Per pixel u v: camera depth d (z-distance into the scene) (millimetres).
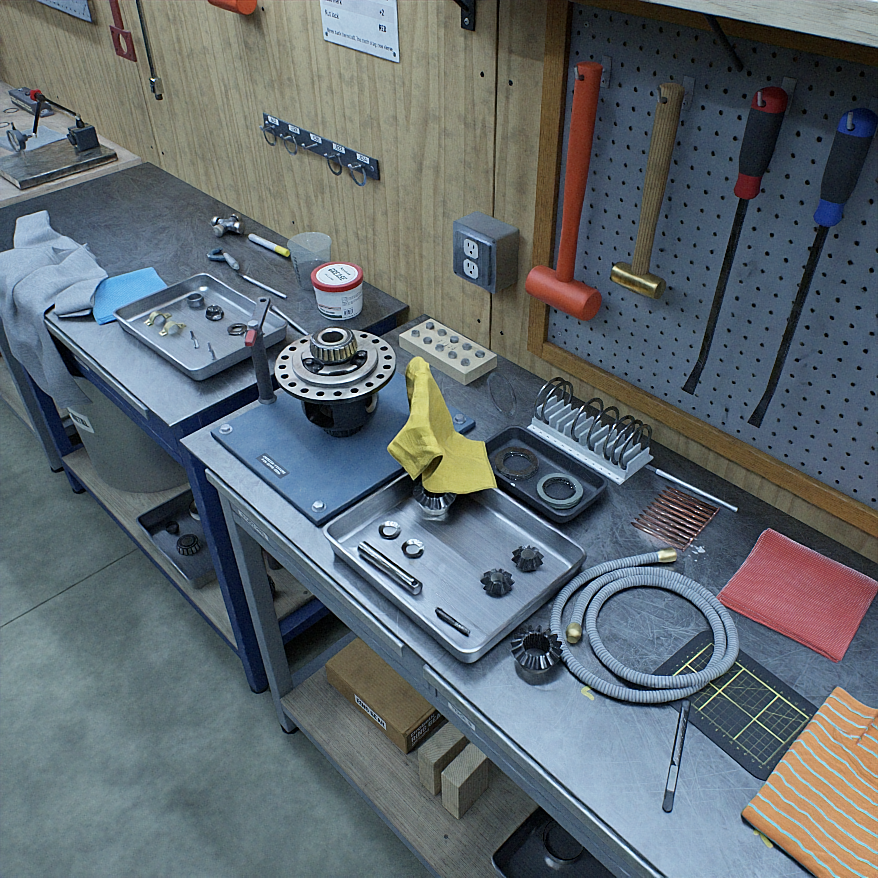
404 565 1190
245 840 1793
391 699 1781
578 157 1142
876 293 981
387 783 1717
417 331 1598
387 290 1772
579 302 1241
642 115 1100
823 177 910
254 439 1395
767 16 746
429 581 1167
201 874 1741
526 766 984
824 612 1110
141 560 2409
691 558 1194
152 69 1984
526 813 1664
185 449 1545
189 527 2280
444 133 1423
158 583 2342
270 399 1469
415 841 1627
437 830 1642
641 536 1228
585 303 1239
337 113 1615
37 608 2282
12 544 2466
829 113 926
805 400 1120
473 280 1449
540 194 1280
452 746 1638
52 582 2352
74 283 1800
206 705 2044
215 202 2135
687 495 1283
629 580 1147
